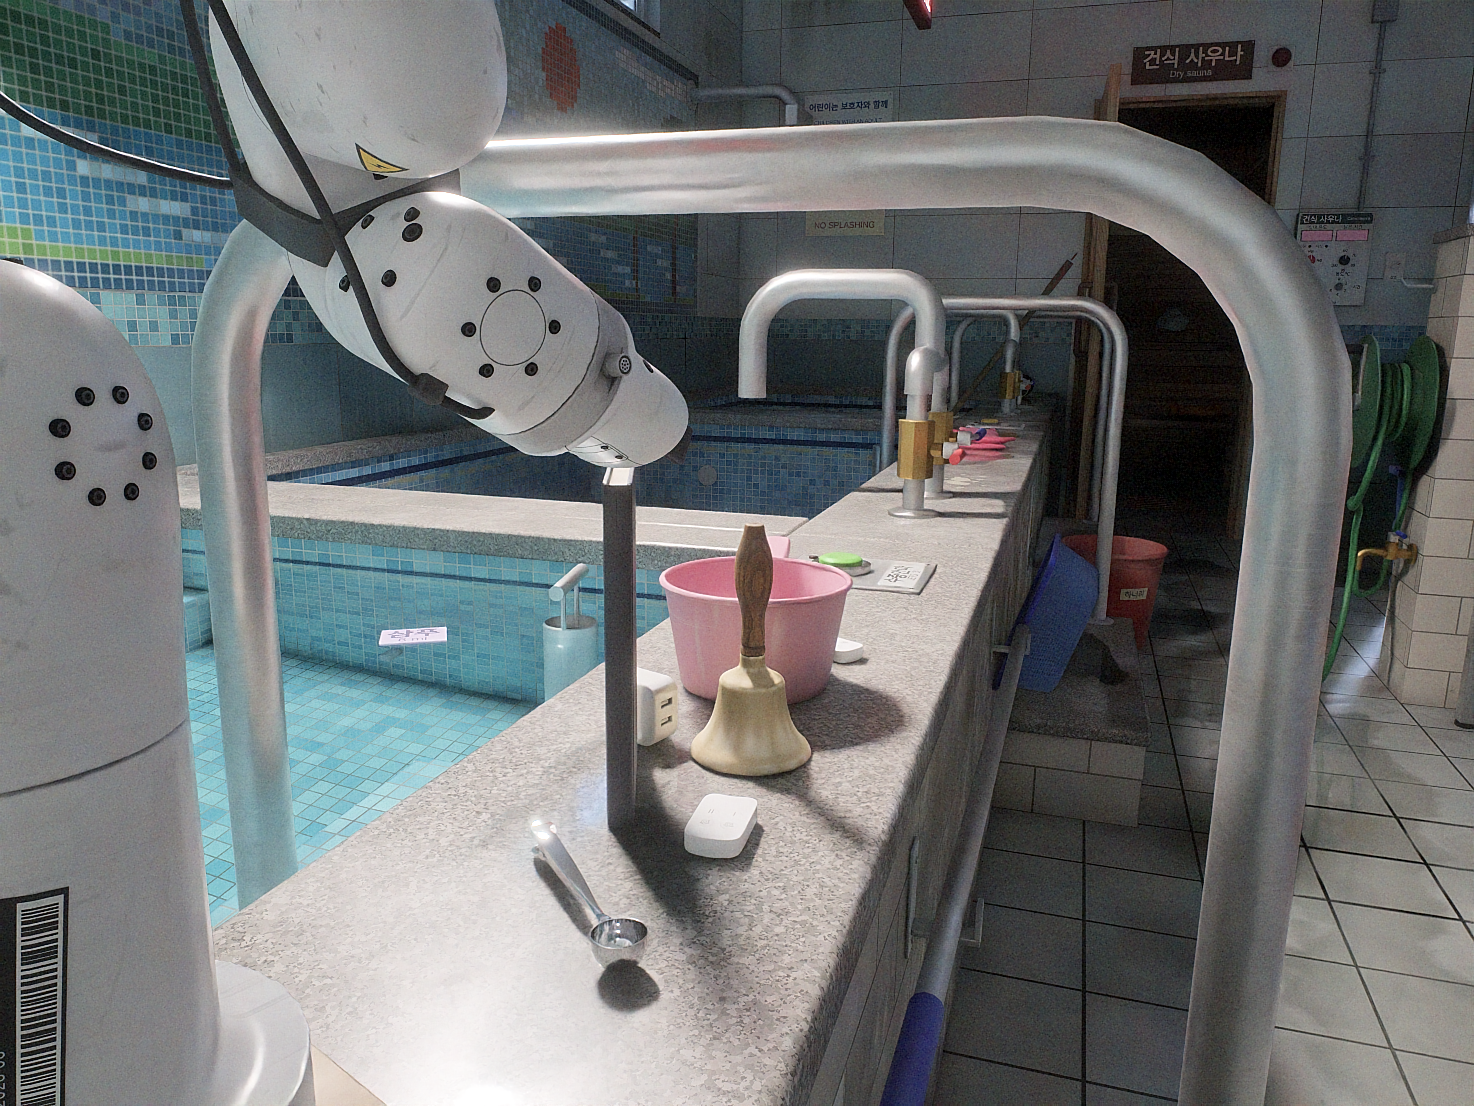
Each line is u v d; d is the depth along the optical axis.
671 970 0.475
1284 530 0.446
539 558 1.483
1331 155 4.549
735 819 0.594
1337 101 4.504
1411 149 4.453
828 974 0.478
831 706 0.812
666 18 4.310
